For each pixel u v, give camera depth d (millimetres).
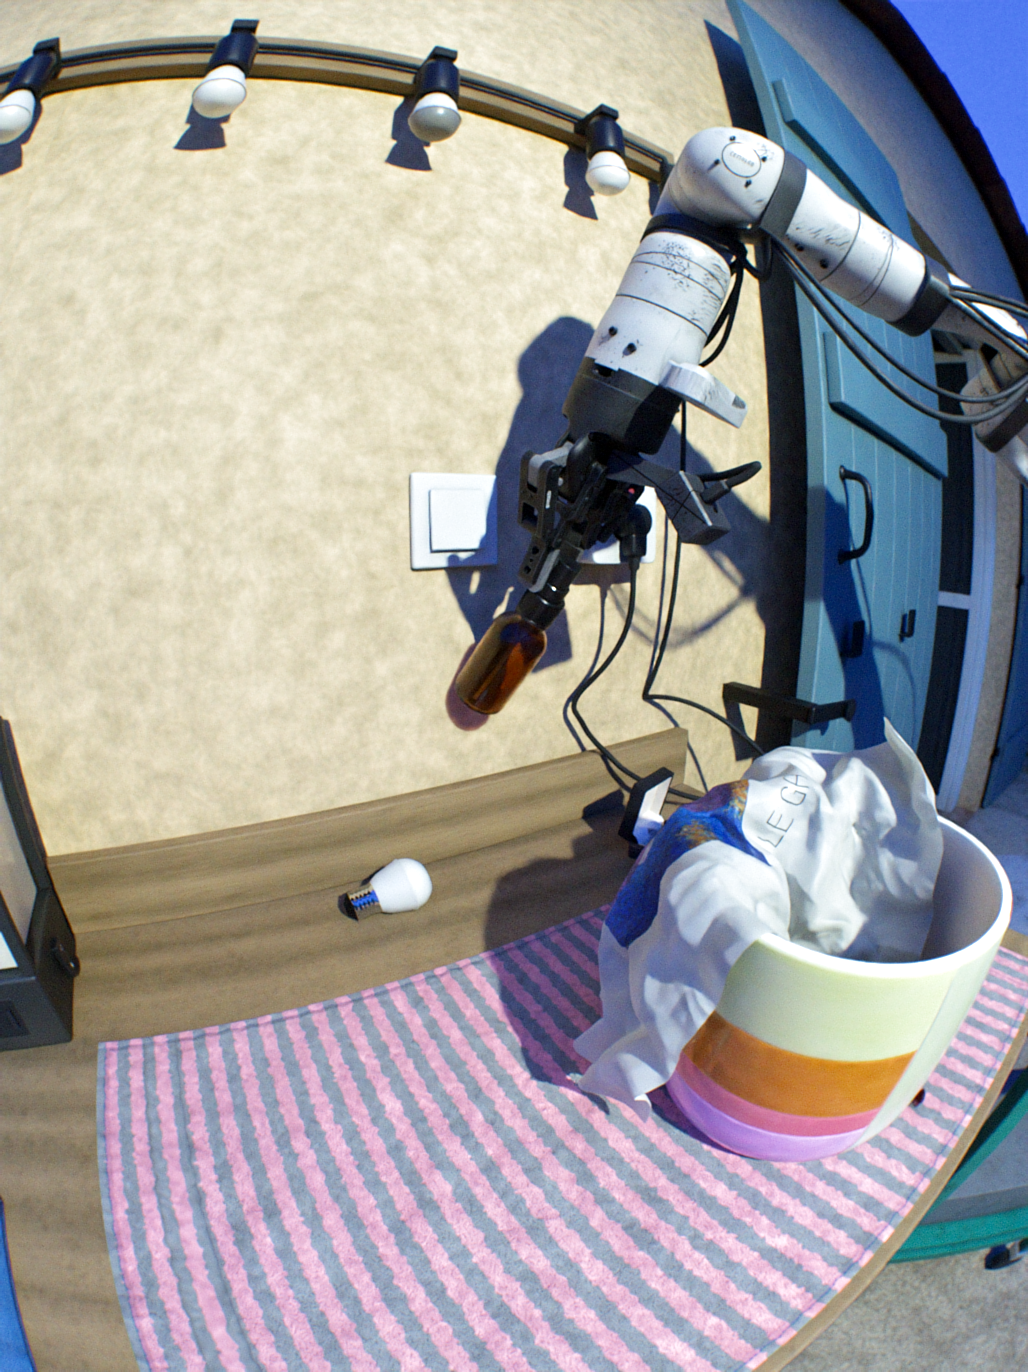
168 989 307
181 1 175
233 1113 219
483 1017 317
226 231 317
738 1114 187
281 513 403
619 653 609
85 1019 256
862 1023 152
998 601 1880
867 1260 116
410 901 416
